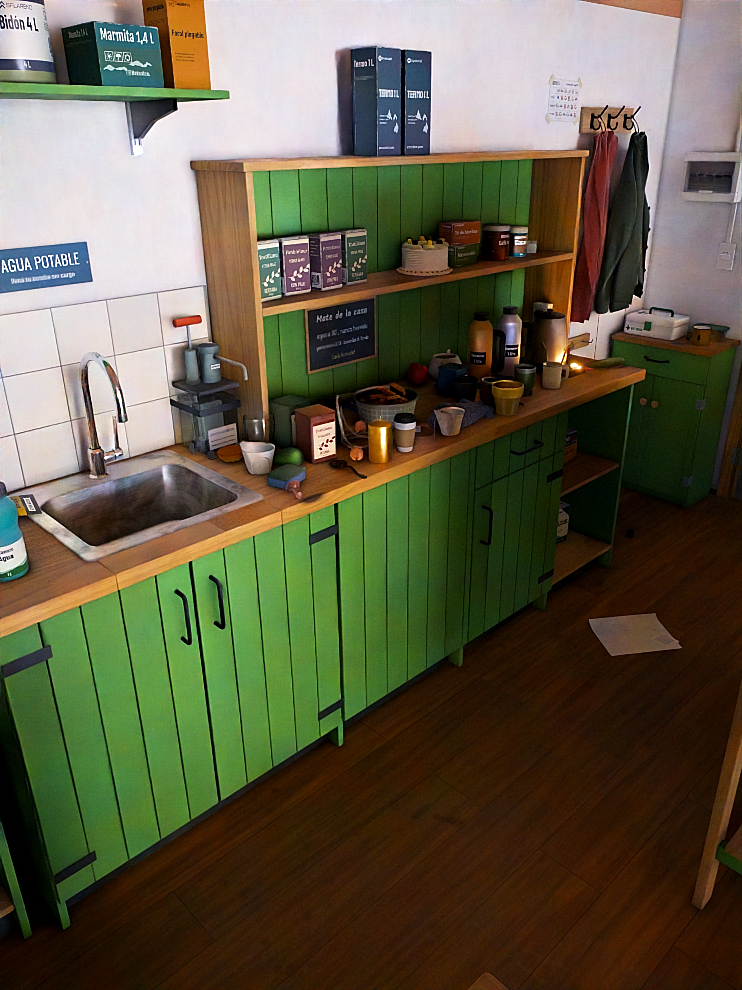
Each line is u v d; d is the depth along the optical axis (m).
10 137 1.815
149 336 2.192
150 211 2.100
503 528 2.710
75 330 2.041
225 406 2.243
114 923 1.908
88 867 1.864
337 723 2.377
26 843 1.907
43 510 1.981
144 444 2.281
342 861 2.063
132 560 1.710
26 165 1.856
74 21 1.838
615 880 2.003
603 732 2.498
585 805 2.227
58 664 1.647
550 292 3.237
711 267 3.802
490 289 3.170
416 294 2.880
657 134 3.725
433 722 2.547
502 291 3.228
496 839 2.123
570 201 3.052
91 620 1.671
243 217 2.056
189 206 2.173
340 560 2.171
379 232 2.666
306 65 2.300
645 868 2.035
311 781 2.320
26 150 1.846
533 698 2.651
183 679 1.899
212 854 2.087
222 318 2.268
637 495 4.130
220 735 2.043
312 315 2.558
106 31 1.645
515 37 2.870
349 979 1.775
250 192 2.021
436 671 2.790
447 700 2.646
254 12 2.140
